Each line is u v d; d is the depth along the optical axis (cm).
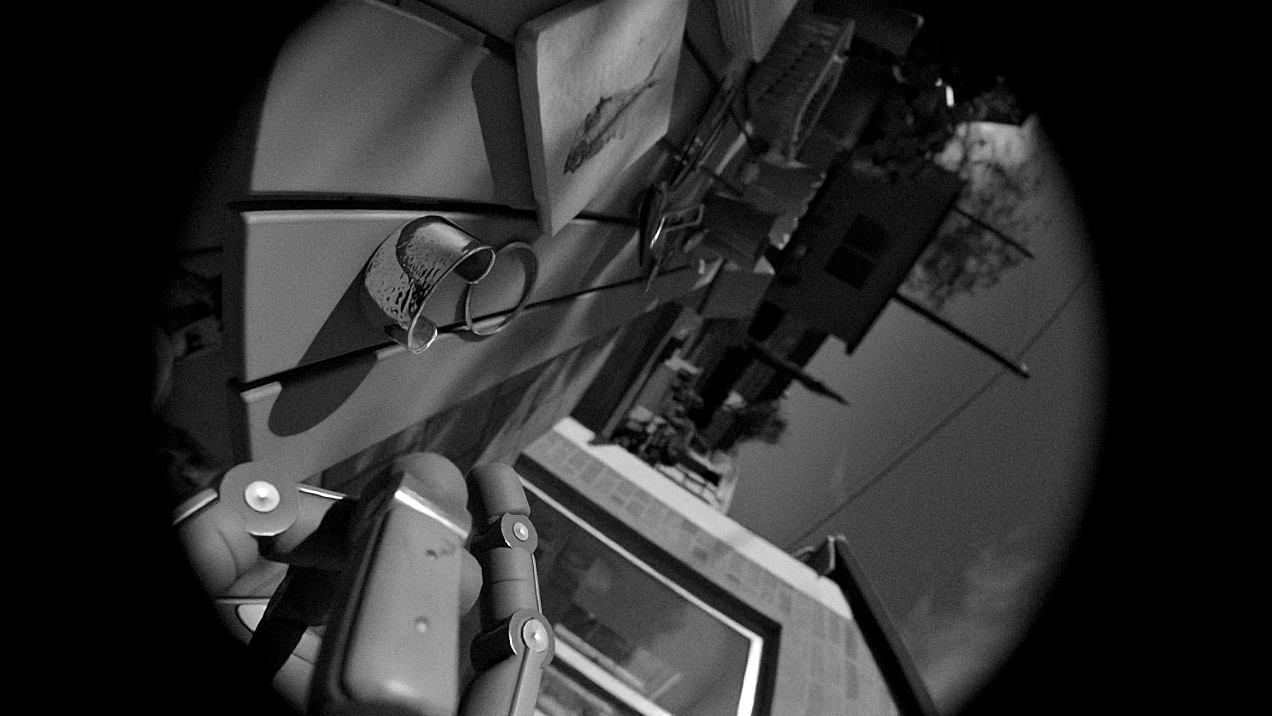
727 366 2371.4
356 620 5.0
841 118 72.0
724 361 2371.8
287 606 9.0
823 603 286.1
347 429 22.0
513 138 21.1
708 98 40.7
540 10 17.3
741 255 74.2
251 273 13.1
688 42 32.1
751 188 84.4
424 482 8.7
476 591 10.8
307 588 9.1
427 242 17.9
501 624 11.1
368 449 140.4
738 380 2392.8
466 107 17.4
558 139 22.4
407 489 7.9
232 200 63.9
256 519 7.4
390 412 24.7
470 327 26.8
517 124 20.7
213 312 53.1
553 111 20.6
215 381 78.0
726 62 39.2
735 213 58.9
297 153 12.3
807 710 208.4
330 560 8.7
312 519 8.4
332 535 8.7
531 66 17.8
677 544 280.4
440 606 6.1
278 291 14.4
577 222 32.3
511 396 226.0
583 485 291.0
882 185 392.8
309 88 11.3
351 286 17.4
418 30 13.3
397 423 25.9
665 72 27.9
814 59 42.6
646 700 196.0
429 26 13.6
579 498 286.6
